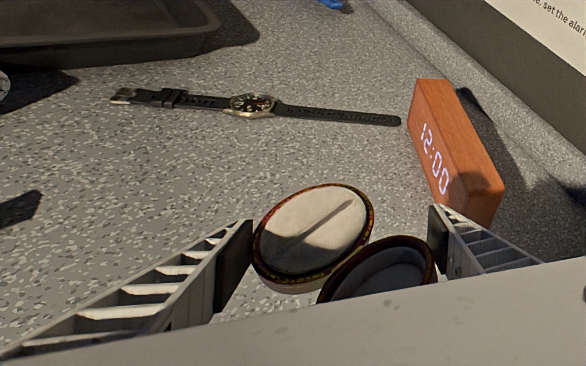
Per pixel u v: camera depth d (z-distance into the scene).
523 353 0.051
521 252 0.116
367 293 0.138
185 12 0.434
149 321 0.072
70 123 0.310
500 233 0.389
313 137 0.394
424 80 0.429
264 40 0.487
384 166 0.400
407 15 0.610
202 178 0.316
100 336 0.067
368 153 0.405
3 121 0.292
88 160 0.293
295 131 0.391
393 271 0.145
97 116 0.323
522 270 0.075
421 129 0.419
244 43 0.467
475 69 0.540
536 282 0.070
